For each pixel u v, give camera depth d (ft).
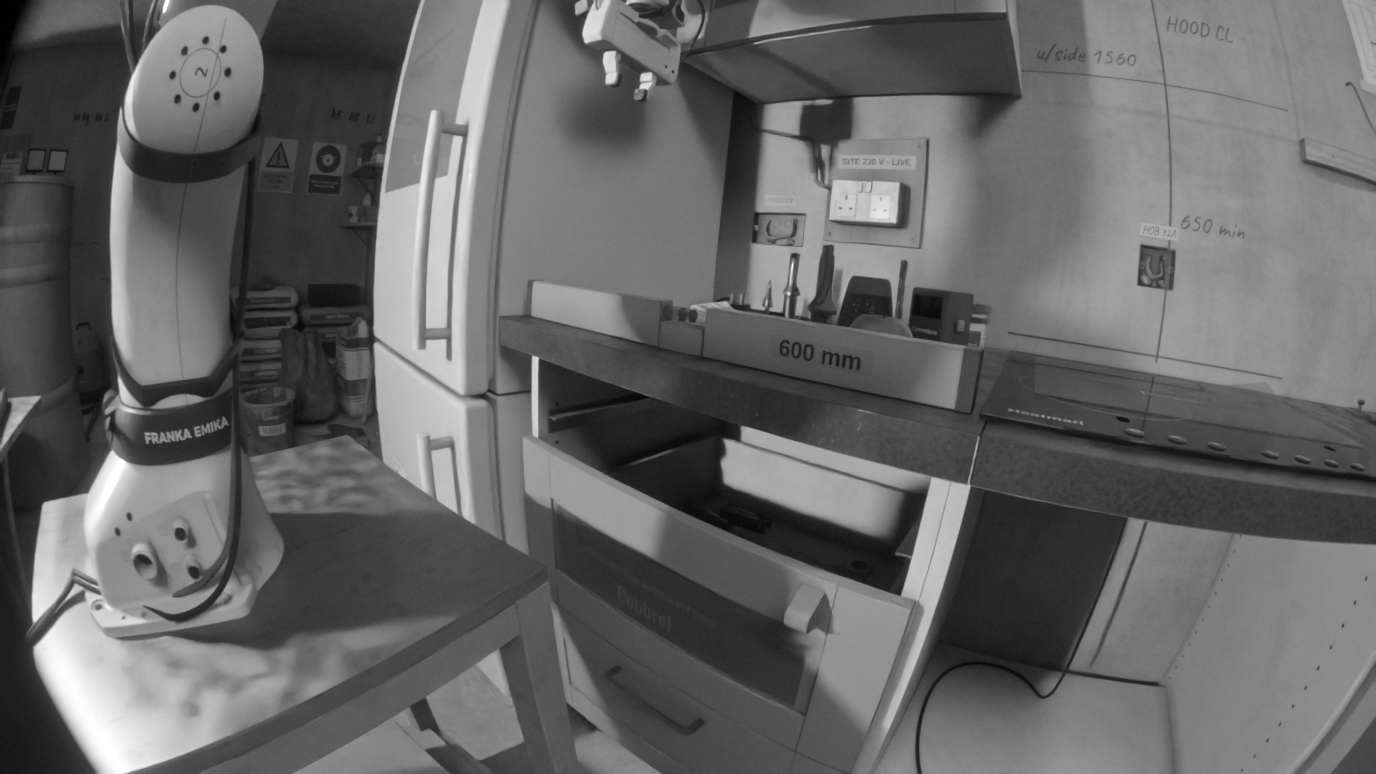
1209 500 0.715
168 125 0.337
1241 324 1.904
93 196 2.951
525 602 1.042
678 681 1.793
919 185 2.979
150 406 0.443
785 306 2.997
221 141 0.466
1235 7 1.614
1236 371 1.927
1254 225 1.812
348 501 1.134
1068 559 2.514
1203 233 2.028
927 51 2.294
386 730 1.313
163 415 0.466
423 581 0.918
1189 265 2.097
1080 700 2.013
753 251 3.730
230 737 0.241
